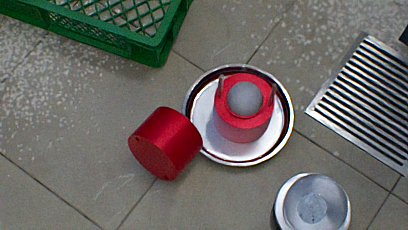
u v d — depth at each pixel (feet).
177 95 3.693
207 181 3.502
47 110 3.647
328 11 3.905
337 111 3.650
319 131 3.618
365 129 3.611
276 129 3.616
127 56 3.727
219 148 3.570
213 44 3.818
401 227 3.418
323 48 3.817
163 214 3.430
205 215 3.430
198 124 3.622
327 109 3.661
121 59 3.775
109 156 3.548
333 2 3.929
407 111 3.662
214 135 3.599
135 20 3.857
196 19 3.881
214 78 3.723
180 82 3.724
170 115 3.292
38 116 3.633
